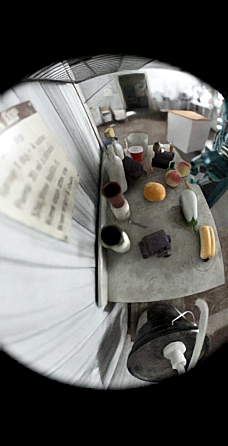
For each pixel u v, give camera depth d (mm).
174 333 168
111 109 2935
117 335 456
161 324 249
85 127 370
